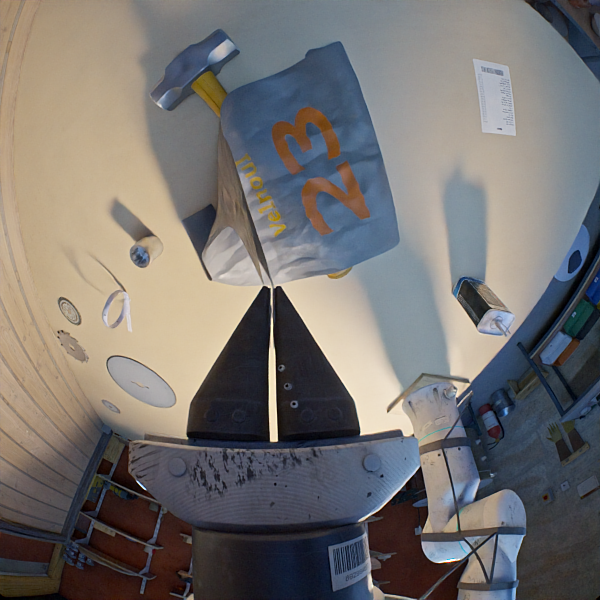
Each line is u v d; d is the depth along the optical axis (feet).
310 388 0.285
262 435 0.245
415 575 4.148
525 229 1.095
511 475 5.082
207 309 1.540
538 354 4.852
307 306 1.482
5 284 1.156
